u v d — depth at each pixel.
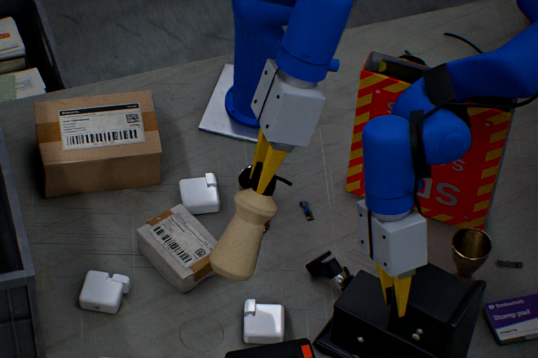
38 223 2.577
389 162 2.043
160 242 2.481
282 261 2.528
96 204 2.607
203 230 2.500
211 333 2.428
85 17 4.068
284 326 2.439
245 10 2.513
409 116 2.085
